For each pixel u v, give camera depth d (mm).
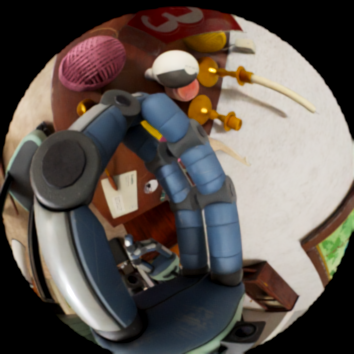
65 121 88
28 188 211
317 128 78
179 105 212
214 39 54
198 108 232
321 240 87
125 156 217
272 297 186
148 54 89
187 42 75
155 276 194
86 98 91
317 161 111
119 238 1812
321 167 102
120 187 258
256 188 311
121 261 1392
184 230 62
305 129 114
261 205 312
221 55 135
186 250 58
